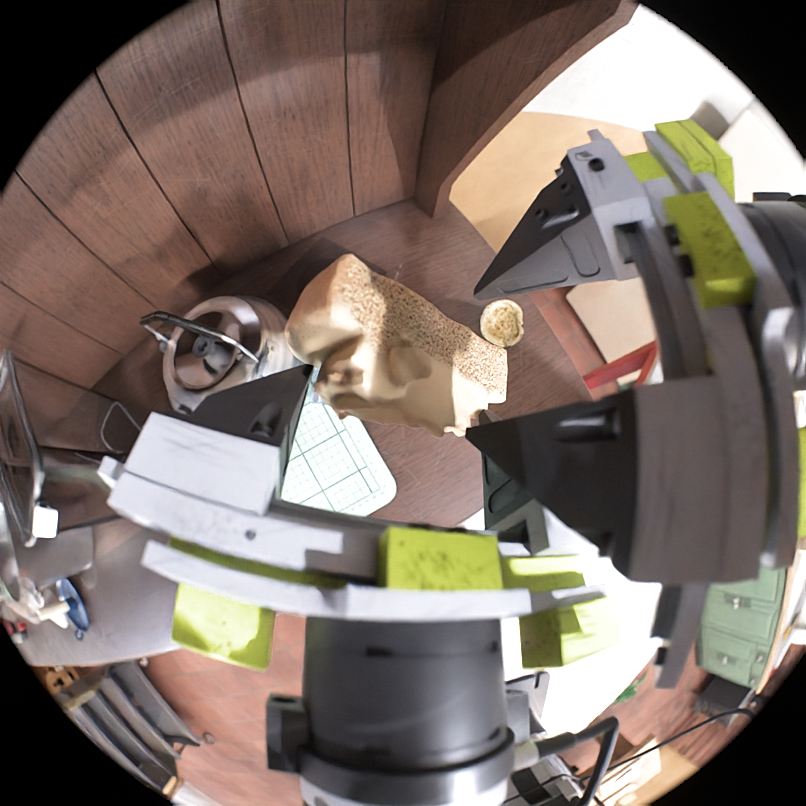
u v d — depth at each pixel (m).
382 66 0.183
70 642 0.201
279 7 0.064
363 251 0.413
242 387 0.100
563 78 0.259
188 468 0.065
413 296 0.123
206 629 0.057
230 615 0.063
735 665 0.633
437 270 0.417
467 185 0.509
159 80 0.074
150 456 0.061
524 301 0.422
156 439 0.065
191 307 0.375
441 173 0.345
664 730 0.923
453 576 0.062
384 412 0.115
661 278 0.065
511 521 0.112
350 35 0.129
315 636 0.058
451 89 0.216
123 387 0.342
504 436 0.093
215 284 0.378
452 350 0.143
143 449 0.061
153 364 0.354
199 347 0.268
